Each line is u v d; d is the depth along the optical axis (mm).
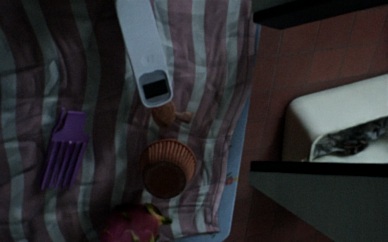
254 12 95
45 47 523
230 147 740
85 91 577
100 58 558
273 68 1851
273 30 1739
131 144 656
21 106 554
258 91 1893
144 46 534
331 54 1930
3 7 480
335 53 1935
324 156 2286
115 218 670
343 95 2013
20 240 681
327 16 90
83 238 730
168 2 549
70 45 533
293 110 1973
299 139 1958
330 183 77
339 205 76
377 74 2118
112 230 658
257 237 2532
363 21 1890
